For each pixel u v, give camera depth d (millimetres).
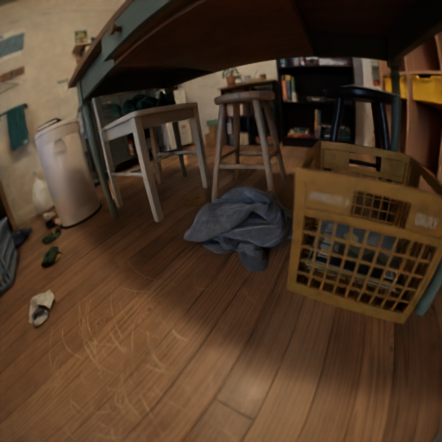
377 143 592
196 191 1094
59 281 546
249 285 470
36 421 120
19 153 1209
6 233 614
